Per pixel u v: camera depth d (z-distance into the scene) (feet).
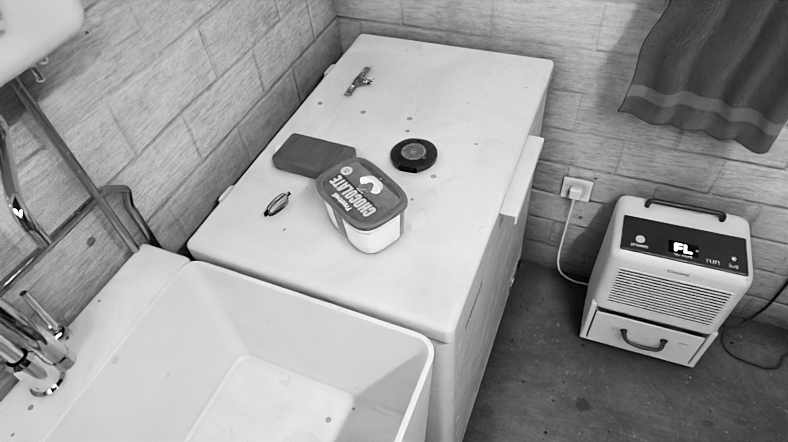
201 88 3.460
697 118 3.683
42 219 2.639
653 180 4.786
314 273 3.036
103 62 2.745
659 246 4.359
